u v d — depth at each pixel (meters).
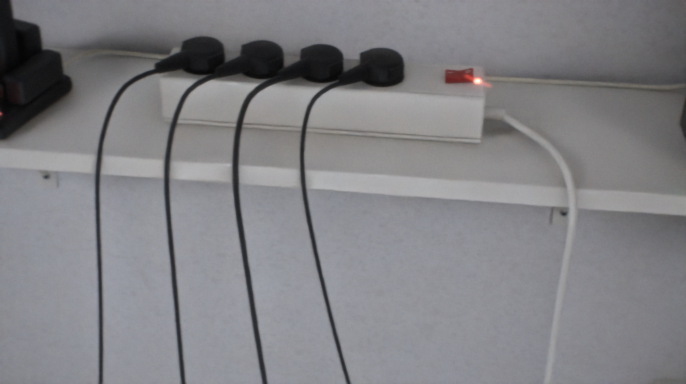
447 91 0.917
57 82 0.965
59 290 1.228
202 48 0.931
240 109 0.891
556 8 1.005
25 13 1.056
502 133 0.947
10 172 1.152
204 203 1.150
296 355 1.246
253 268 1.188
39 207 1.172
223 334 1.239
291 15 1.032
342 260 1.172
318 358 1.245
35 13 1.055
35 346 1.273
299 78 0.930
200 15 1.040
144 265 1.199
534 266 1.153
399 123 0.927
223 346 1.248
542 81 1.019
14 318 1.254
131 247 1.188
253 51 0.929
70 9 1.050
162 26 1.050
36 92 0.939
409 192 0.894
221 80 0.924
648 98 1.002
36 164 0.913
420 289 1.182
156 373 1.278
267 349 1.245
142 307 1.230
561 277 0.906
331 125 0.934
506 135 0.944
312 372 1.256
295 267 1.182
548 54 1.029
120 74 1.018
